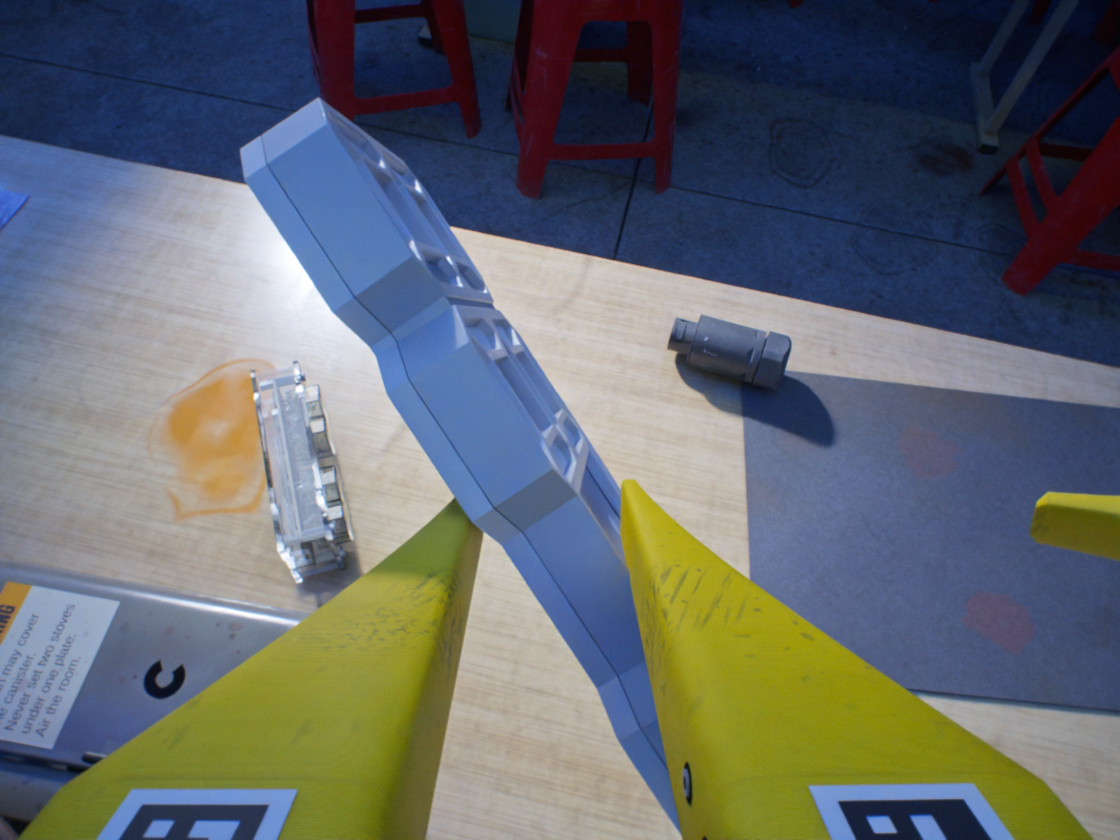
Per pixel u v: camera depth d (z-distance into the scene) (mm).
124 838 77
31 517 456
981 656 445
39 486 467
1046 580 473
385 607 127
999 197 1816
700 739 96
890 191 1802
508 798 392
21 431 486
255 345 533
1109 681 441
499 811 389
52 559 443
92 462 478
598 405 524
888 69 2067
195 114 1796
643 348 552
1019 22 2241
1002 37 1942
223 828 79
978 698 434
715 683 105
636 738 169
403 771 92
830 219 1747
